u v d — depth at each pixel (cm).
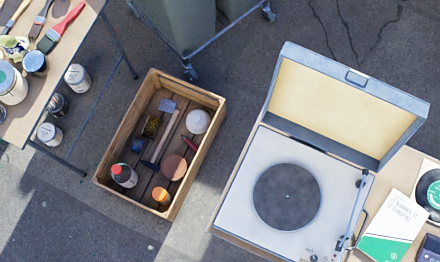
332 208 134.8
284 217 133.2
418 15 237.2
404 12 237.8
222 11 215.0
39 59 151.2
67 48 153.6
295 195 134.8
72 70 221.0
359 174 137.1
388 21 236.6
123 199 216.7
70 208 216.1
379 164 136.8
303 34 235.5
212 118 224.5
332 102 125.6
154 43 236.2
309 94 127.2
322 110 130.5
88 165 221.2
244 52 233.7
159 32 213.8
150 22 215.3
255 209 134.0
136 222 213.9
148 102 224.6
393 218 139.2
